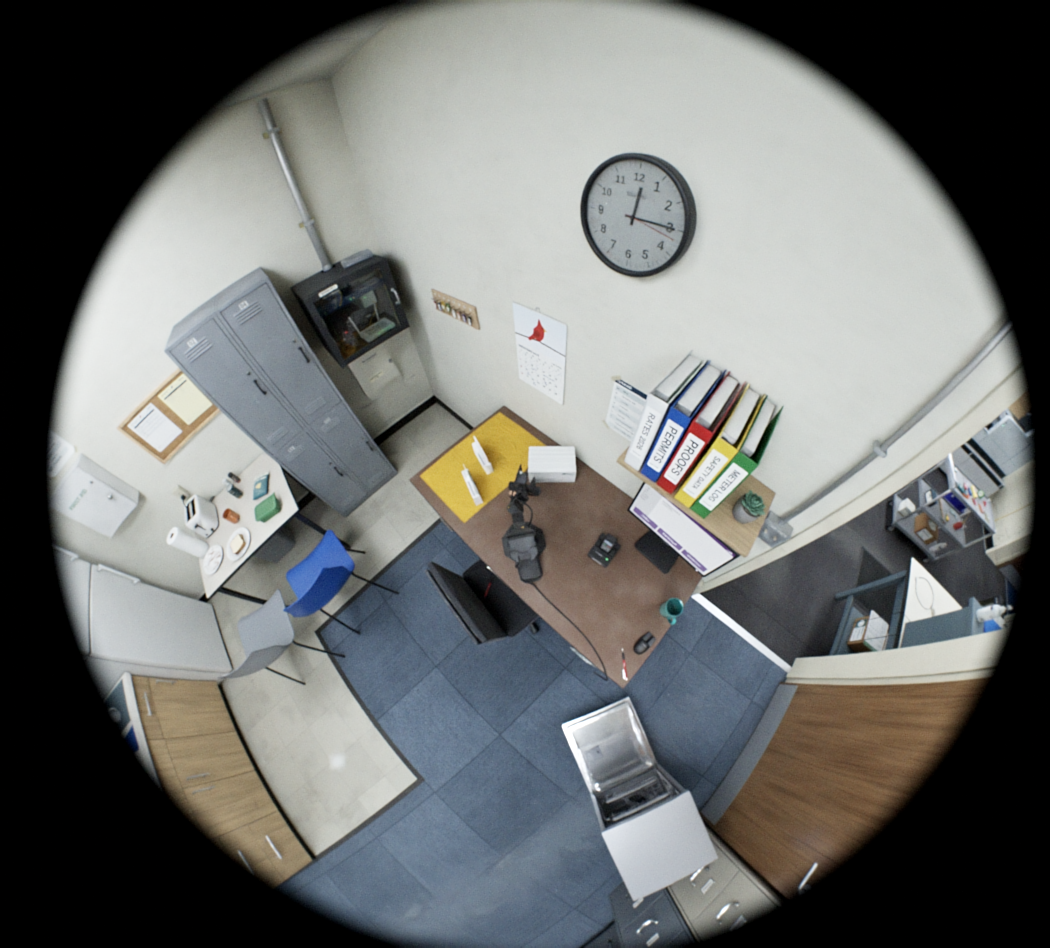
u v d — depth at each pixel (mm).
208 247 855
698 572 1228
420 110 676
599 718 1455
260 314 1044
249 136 645
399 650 1788
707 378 724
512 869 1023
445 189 935
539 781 1358
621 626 1224
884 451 489
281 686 1566
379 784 1290
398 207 1201
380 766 1359
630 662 1140
